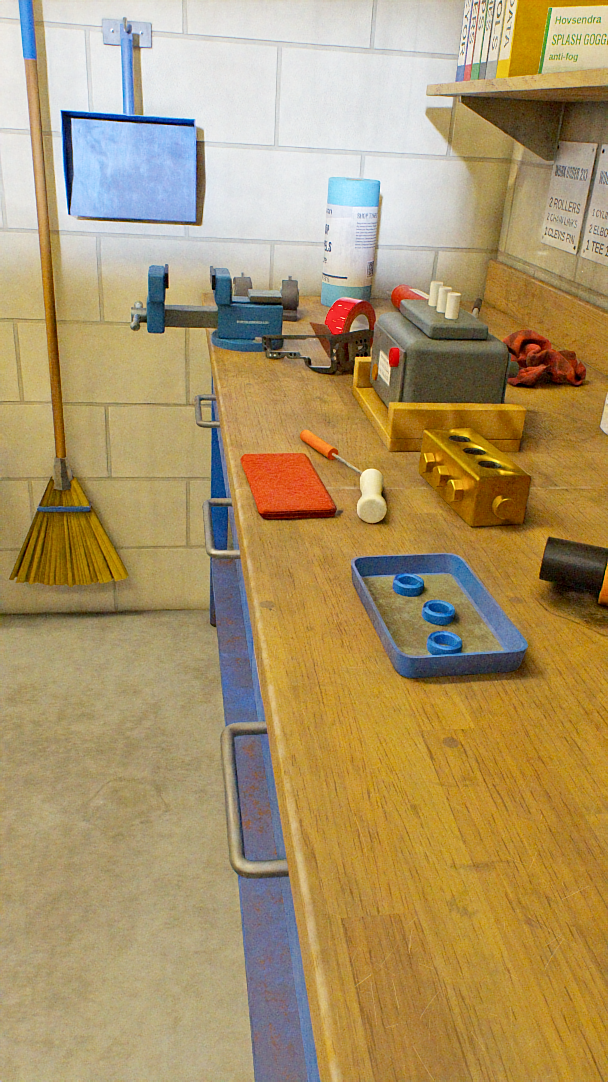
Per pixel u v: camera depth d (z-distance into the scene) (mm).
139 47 1847
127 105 1827
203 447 2260
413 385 1127
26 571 2266
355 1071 393
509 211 2067
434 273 2145
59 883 1585
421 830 527
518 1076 395
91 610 2427
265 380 1403
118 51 1845
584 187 1688
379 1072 393
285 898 661
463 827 531
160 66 1868
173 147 1913
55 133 1896
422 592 787
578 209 1713
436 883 491
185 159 1924
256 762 1581
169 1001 1390
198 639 2338
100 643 2294
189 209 1955
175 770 1870
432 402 1141
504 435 1144
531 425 1268
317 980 434
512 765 586
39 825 1708
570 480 1075
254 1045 1106
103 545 2265
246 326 1570
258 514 930
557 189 1805
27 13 1744
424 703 642
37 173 1870
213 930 1513
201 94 1902
